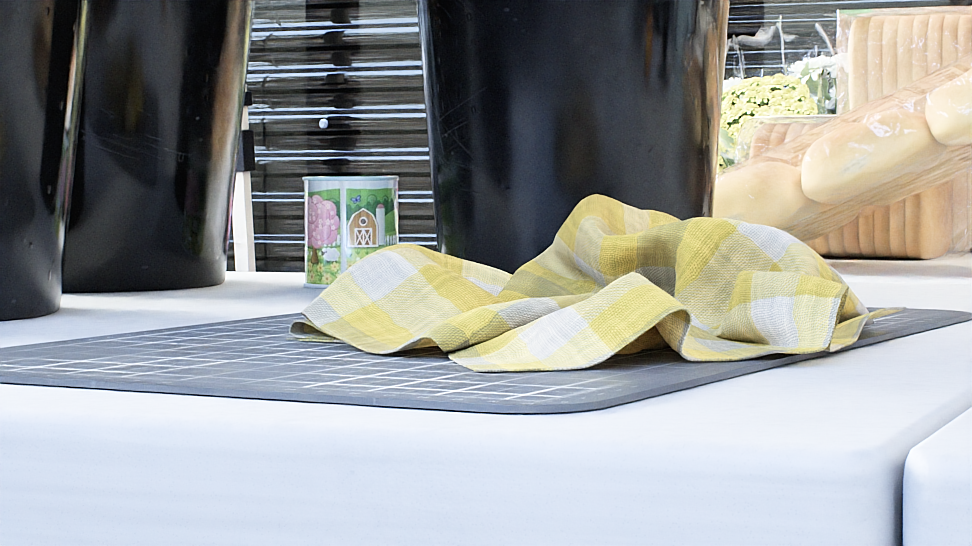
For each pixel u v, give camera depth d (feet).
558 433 1.970
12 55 3.308
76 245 4.068
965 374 2.475
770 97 9.239
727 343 2.661
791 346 2.647
